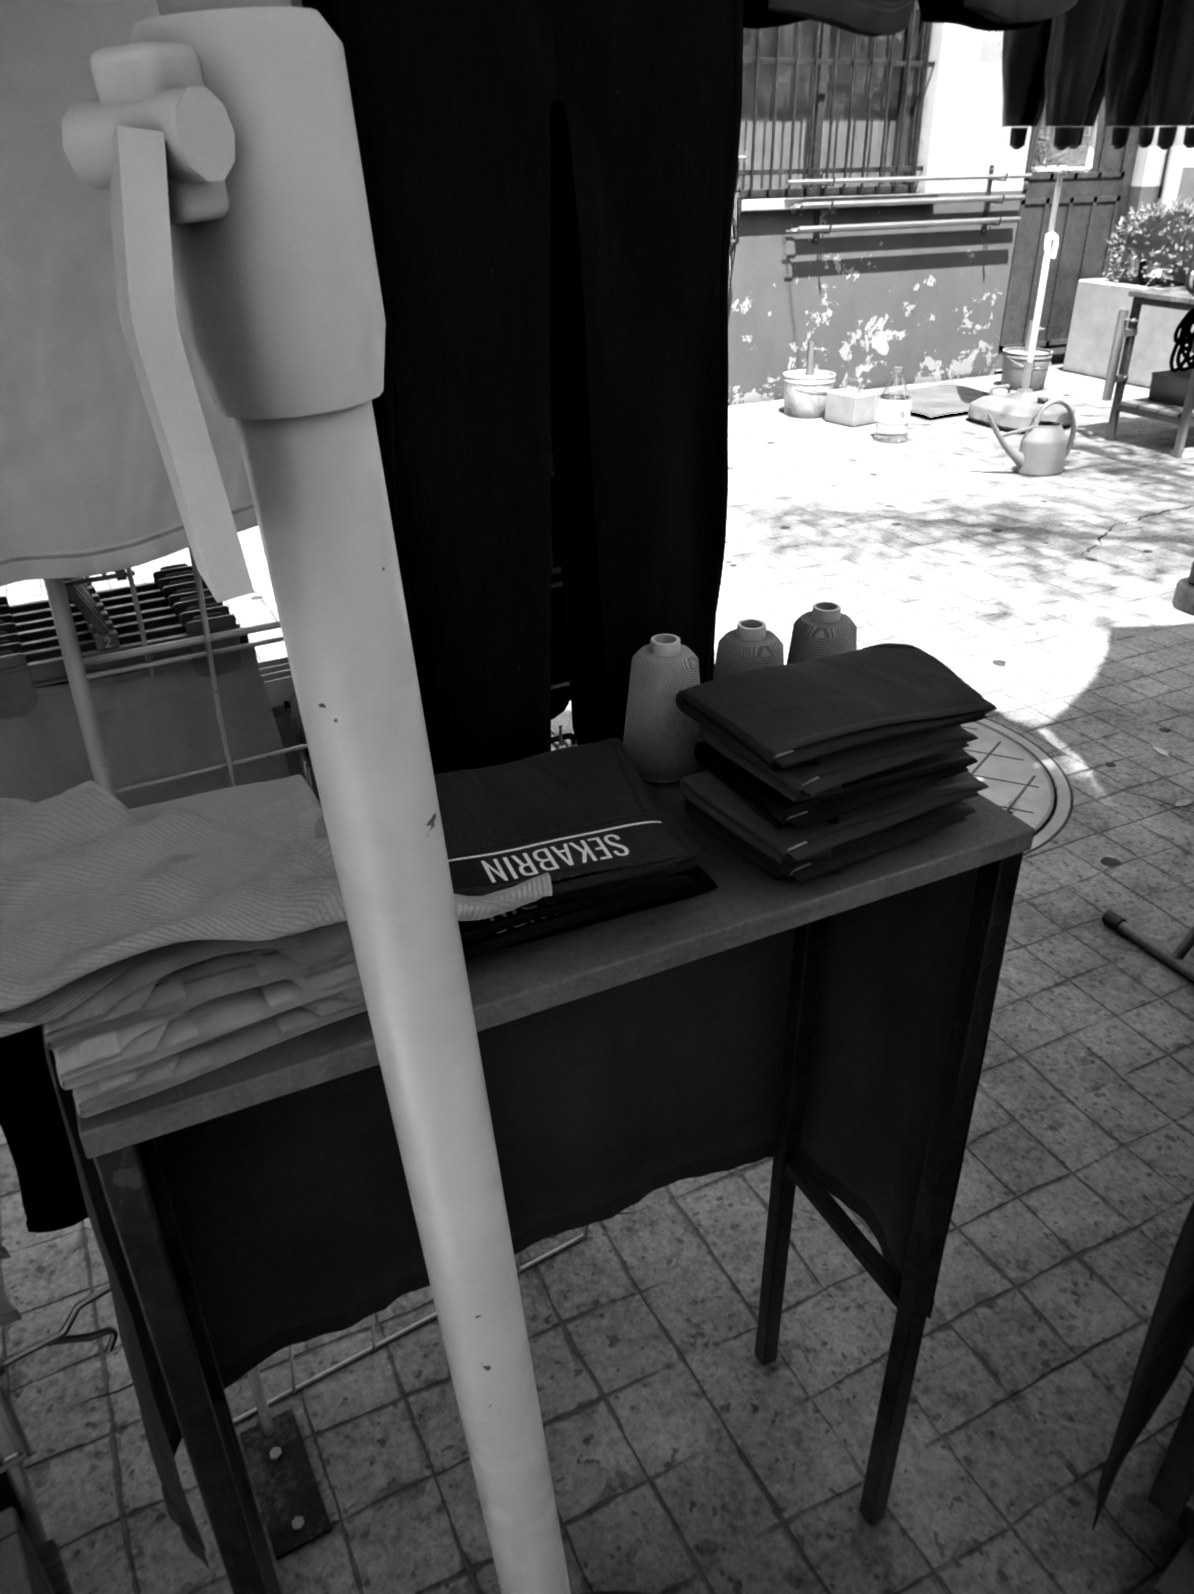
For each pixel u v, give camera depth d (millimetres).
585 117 757
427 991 336
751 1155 1247
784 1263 1276
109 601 991
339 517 265
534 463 837
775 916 704
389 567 281
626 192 793
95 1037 556
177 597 973
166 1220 861
